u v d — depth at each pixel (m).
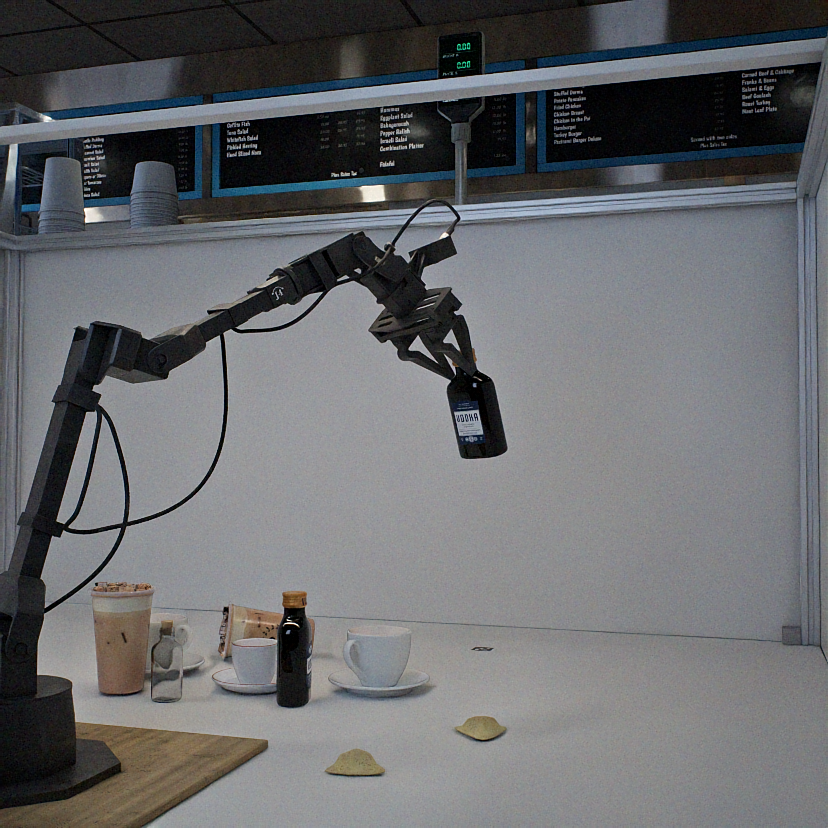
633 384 1.859
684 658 1.621
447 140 3.942
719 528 1.806
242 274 2.098
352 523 2.009
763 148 3.594
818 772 1.045
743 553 1.793
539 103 3.834
